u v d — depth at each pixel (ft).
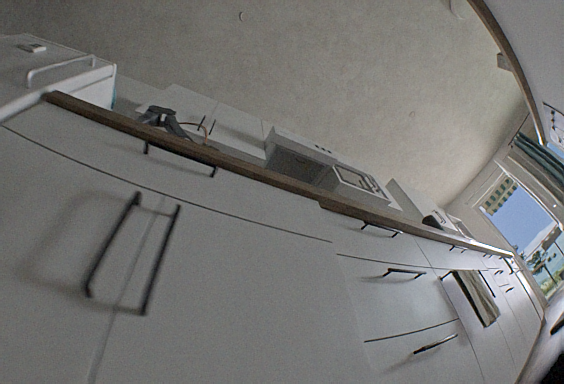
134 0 5.504
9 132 0.929
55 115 1.262
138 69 6.715
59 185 0.902
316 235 1.493
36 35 5.614
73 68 1.801
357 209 1.994
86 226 0.828
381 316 1.134
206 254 1.015
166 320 0.685
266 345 0.746
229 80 7.036
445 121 7.851
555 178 4.754
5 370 0.206
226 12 5.879
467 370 0.775
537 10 0.816
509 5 1.165
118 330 0.572
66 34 5.802
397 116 7.767
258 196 1.587
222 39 6.315
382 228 1.919
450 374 0.761
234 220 1.288
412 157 8.878
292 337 0.813
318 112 7.697
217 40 6.327
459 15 5.291
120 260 0.793
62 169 0.982
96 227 0.851
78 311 0.548
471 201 9.625
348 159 6.324
